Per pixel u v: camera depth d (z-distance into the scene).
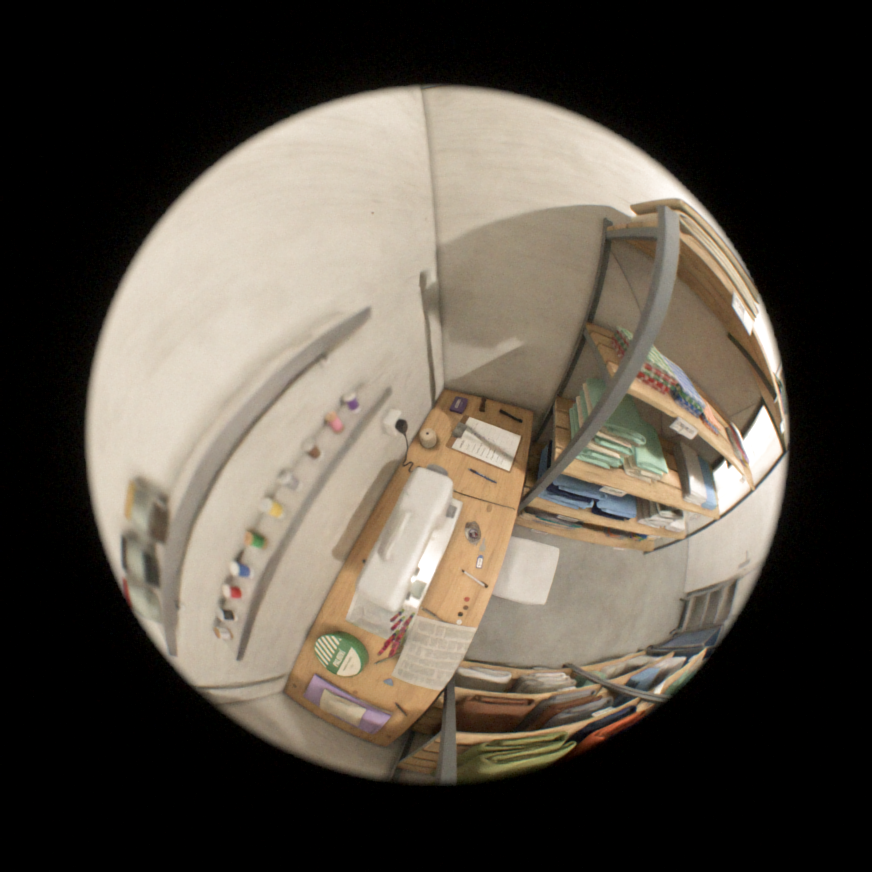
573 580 1.000
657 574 0.731
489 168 0.207
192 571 0.092
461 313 0.765
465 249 0.532
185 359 0.098
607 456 0.572
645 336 0.205
